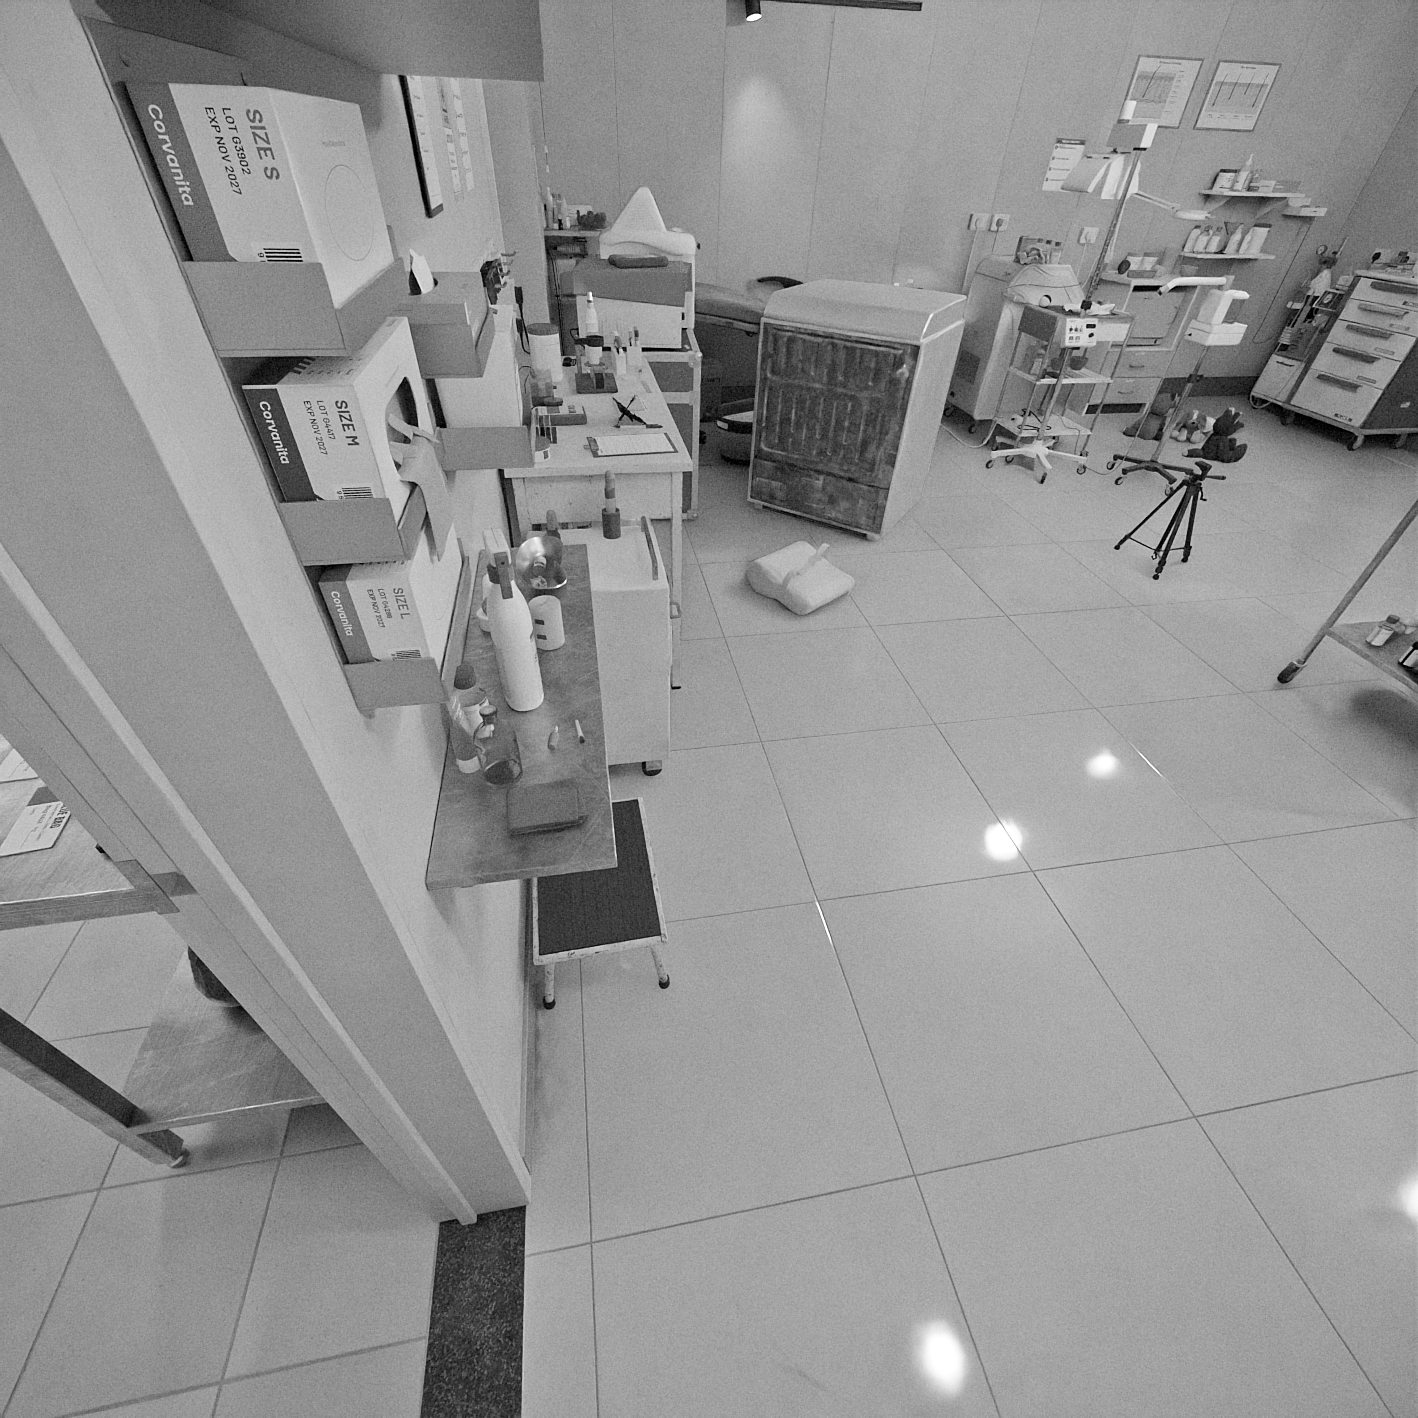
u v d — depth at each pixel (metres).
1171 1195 1.232
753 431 3.264
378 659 0.570
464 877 0.752
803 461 3.216
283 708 0.439
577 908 1.401
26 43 0.281
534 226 2.515
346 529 0.488
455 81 1.644
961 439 4.464
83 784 0.451
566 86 3.631
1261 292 5.001
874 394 2.885
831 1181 1.234
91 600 0.372
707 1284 1.117
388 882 0.607
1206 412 5.107
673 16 3.529
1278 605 2.896
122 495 0.341
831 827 1.878
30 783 0.840
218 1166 1.225
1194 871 1.797
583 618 1.165
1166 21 3.893
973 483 3.873
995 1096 1.353
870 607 2.789
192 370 0.382
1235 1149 1.292
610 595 1.561
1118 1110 1.340
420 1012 0.713
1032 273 3.933
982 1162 1.264
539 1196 1.204
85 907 0.735
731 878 1.738
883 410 2.897
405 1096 0.834
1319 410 4.604
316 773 0.479
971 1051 1.420
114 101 0.333
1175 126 4.222
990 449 4.329
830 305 2.817
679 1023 1.448
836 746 2.134
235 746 0.452
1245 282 4.933
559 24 3.476
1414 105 4.341
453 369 0.684
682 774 2.020
